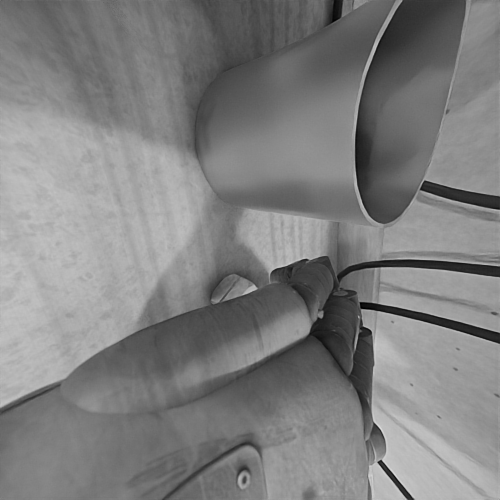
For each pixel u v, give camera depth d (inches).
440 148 10.87
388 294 14.13
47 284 6.30
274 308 3.07
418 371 14.38
